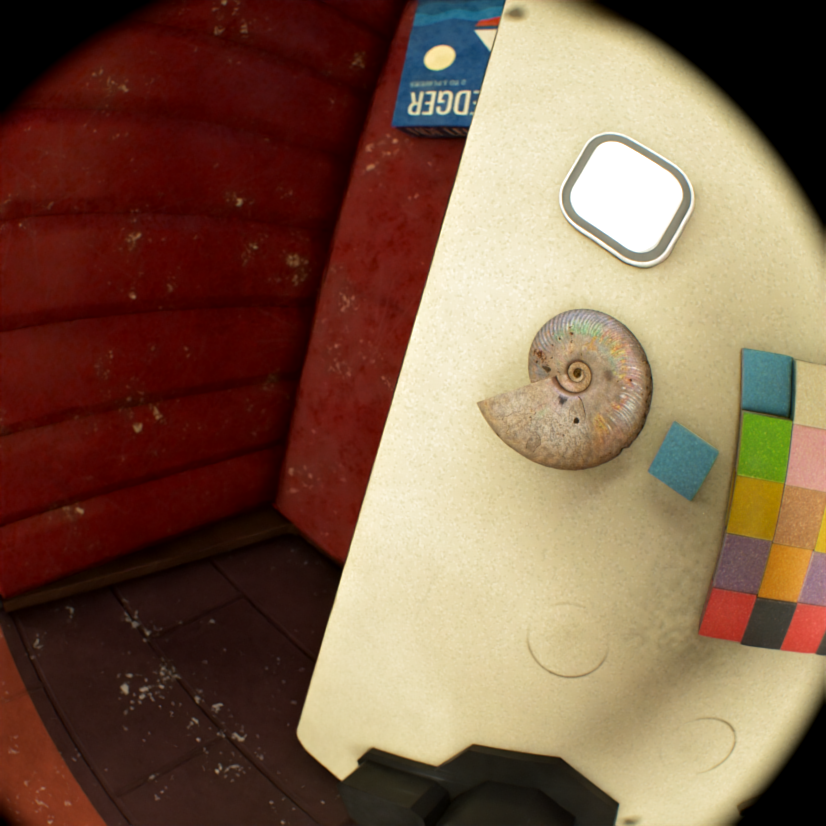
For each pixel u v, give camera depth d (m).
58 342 0.467
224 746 0.528
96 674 0.549
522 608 0.305
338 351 0.752
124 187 0.427
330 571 0.913
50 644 0.555
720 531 0.209
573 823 0.289
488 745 0.349
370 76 0.579
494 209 0.254
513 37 0.198
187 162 0.469
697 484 0.207
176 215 0.518
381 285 0.672
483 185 0.254
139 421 0.630
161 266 0.531
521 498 0.291
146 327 0.566
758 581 0.181
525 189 0.238
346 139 0.633
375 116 0.596
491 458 0.298
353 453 0.779
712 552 0.214
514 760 0.323
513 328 0.269
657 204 0.183
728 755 0.206
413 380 0.322
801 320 0.151
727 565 0.195
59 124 0.307
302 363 0.816
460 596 0.337
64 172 0.352
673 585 0.233
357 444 0.770
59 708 0.471
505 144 0.235
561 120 0.207
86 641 0.591
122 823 0.366
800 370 0.148
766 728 0.185
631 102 0.174
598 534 0.262
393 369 0.694
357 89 0.594
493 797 0.320
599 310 0.232
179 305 0.597
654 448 0.230
